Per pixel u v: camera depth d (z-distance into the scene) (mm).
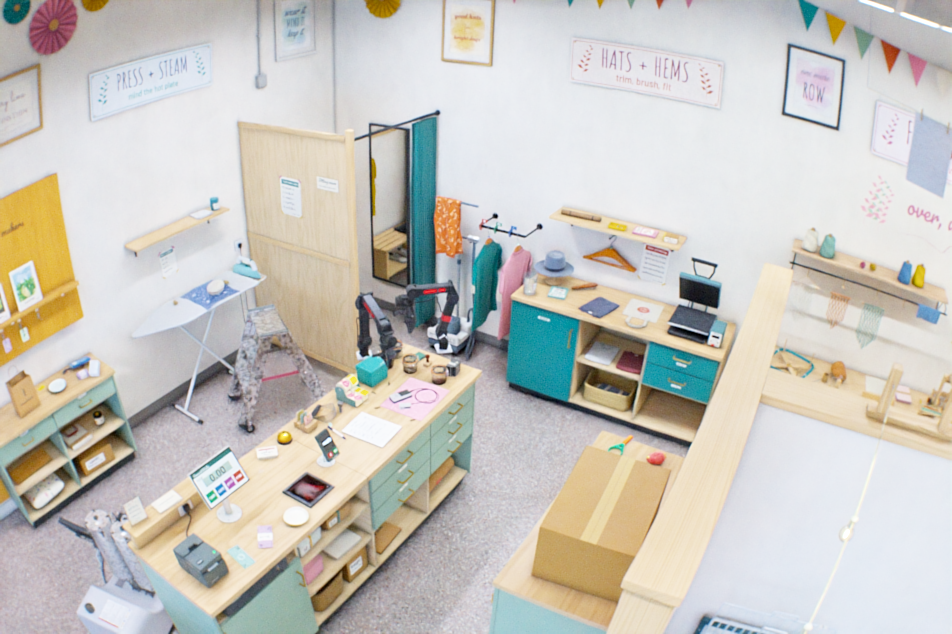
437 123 5312
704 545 1178
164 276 4672
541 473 4510
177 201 4587
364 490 3305
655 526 1234
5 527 3462
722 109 4077
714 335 4313
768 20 3616
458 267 5644
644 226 4738
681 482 1345
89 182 3831
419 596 3550
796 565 1772
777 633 1779
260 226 5203
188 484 2835
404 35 5111
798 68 3641
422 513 4012
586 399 5093
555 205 5071
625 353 4985
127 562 2941
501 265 5520
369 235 6197
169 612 2829
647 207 4678
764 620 1923
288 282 5291
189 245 4815
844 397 1596
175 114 4312
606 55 4331
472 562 3796
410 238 5954
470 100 5067
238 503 2926
